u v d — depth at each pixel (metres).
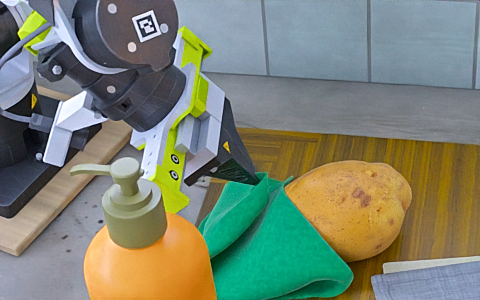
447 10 1.036
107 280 0.690
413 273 0.900
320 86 1.108
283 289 0.876
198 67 0.907
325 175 0.889
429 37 1.059
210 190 0.999
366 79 1.104
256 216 0.899
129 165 0.670
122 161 0.674
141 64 0.750
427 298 0.878
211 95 0.875
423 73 1.086
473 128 1.041
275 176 1.007
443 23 1.046
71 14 0.767
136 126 0.840
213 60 1.129
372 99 1.086
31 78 0.998
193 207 0.988
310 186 0.885
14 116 0.879
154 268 0.686
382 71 1.094
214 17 1.096
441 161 1.005
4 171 1.005
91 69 0.806
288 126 1.064
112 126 1.068
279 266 0.875
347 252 0.887
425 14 1.044
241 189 0.949
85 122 0.856
